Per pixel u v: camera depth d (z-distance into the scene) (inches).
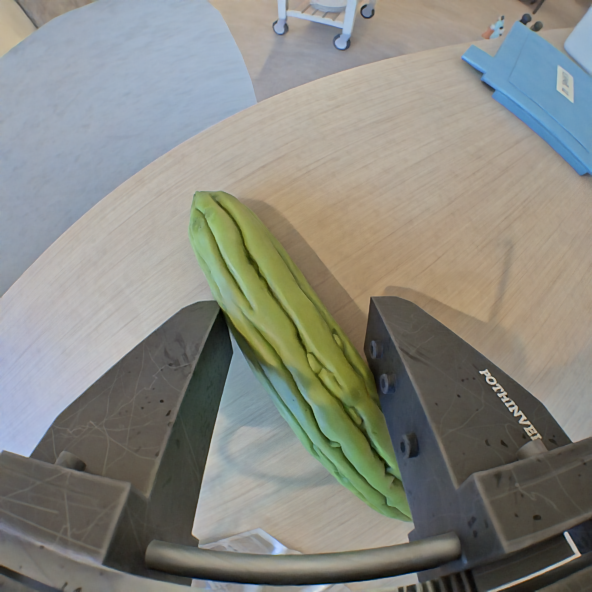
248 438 4.50
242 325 3.42
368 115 5.51
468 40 46.12
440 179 5.31
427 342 2.83
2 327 4.57
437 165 5.37
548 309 4.99
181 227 4.99
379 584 4.03
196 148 5.26
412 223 5.13
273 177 5.18
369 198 5.17
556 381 4.75
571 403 4.68
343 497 4.37
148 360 2.64
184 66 6.26
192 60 6.19
